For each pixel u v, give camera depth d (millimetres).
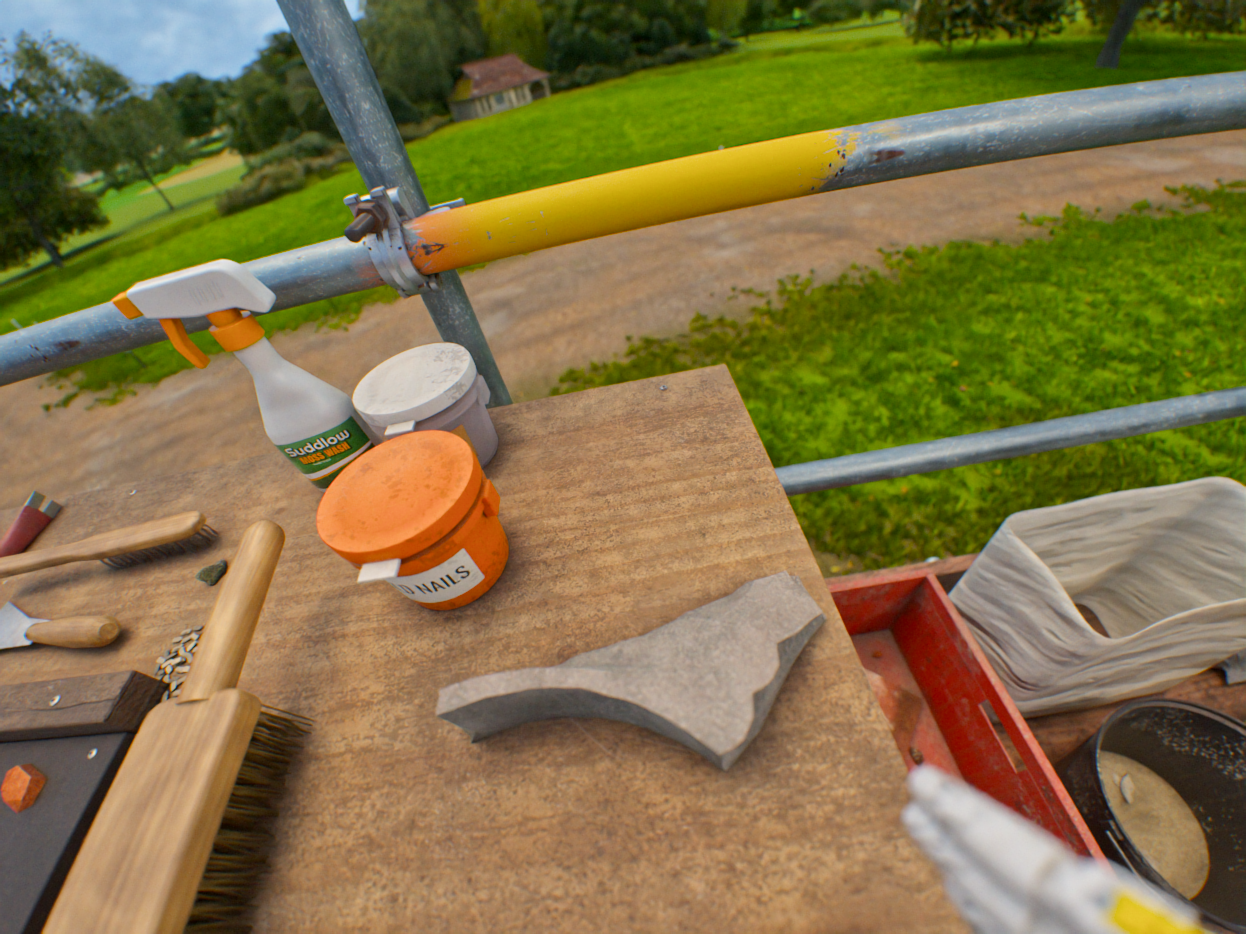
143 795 214
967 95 15284
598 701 247
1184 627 640
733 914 197
